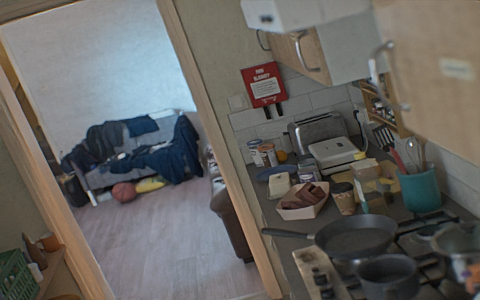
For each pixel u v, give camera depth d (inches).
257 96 105.04
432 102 33.07
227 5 101.21
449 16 26.58
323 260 64.50
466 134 29.80
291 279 62.57
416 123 37.37
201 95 105.63
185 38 101.92
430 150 73.41
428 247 60.81
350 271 60.44
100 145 242.77
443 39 28.26
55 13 234.35
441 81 30.56
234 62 104.75
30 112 285.53
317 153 93.77
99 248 180.08
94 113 249.88
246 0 52.85
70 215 120.34
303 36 62.58
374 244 61.51
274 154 102.99
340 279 59.25
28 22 234.65
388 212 72.66
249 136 109.41
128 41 240.66
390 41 36.15
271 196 89.03
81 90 246.04
